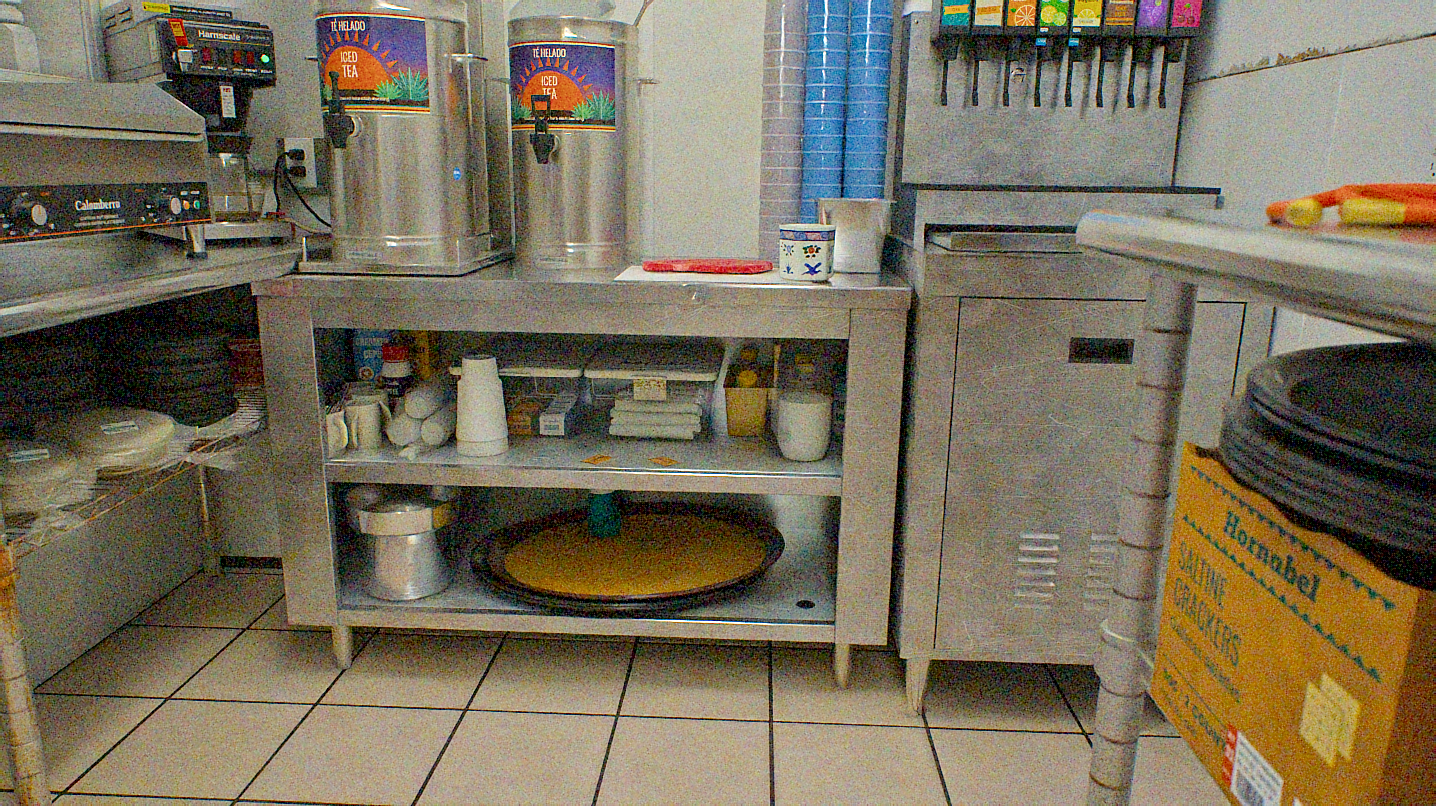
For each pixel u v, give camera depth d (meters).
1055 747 1.863
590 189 2.025
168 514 2.460
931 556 1.840
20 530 1.964
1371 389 0.716
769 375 2.276
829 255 1.863
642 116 2.306
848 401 1.856
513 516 2.534
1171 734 1.912
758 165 2.320
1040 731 1.918
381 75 1.785
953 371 1.753
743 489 1.913
